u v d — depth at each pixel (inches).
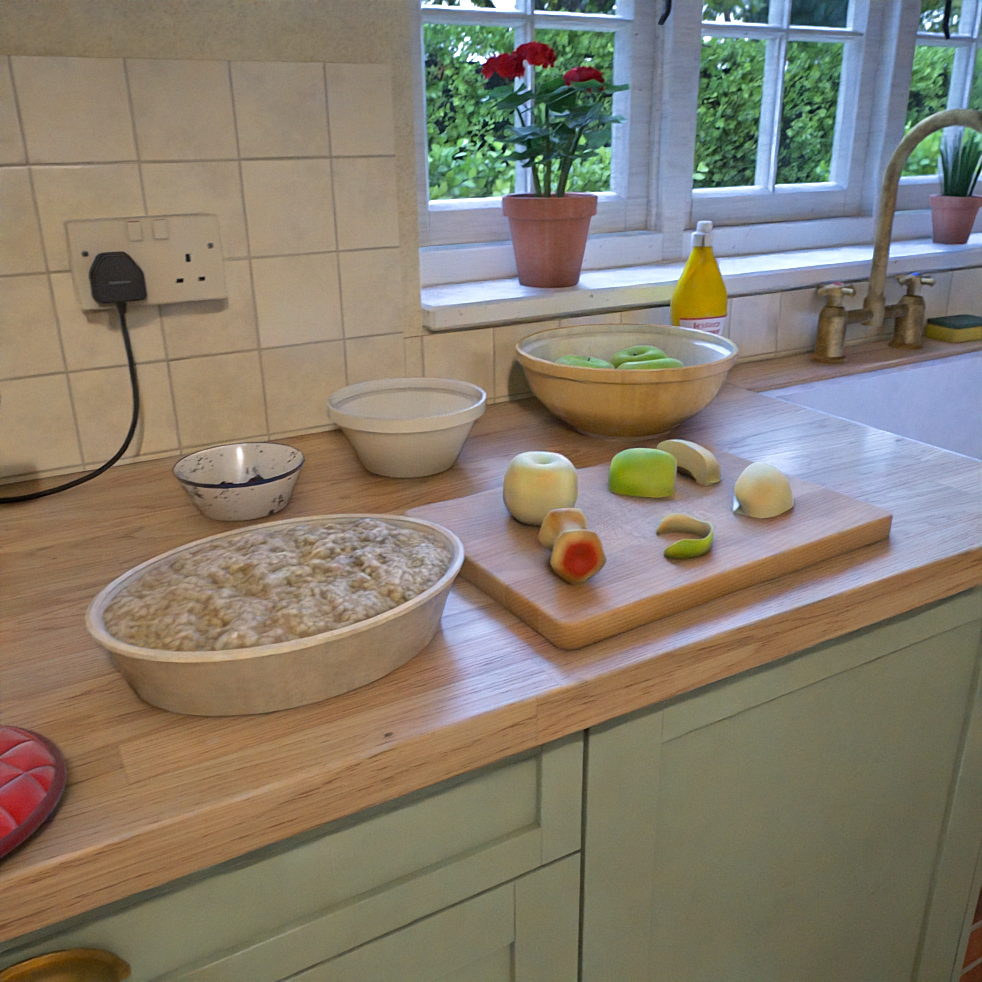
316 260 41.37
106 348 38.22
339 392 39.71
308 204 40.43
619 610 25.55
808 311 57.51
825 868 36.20
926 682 35.58
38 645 25.80
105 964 21.02
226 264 39.52
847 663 32.05
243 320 40.61
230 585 24.07
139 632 22.29
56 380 37.67
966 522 32.89
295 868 23.44
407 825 24.84
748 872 33.63
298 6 38.12
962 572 30.91
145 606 22.83
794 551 29.04
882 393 54.74
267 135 38.71
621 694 24.59
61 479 38.46
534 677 23.91
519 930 27.94
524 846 26.90
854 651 32.03
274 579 23.76
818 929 37.42
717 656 26.04
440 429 36.08
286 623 22.14
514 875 27.08
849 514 31.51
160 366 39.50
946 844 39.92
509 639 25.73
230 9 36.93
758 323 55.75
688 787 30.33
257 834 20.26
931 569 29.95
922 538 31.67
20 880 17.88
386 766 21.44
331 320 42.58
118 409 39.20
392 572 24.47
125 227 35.73
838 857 36.43
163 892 21.75
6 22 33.51
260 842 20.37
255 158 38.76
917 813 38.45
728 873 33.02
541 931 28.46
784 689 30.73
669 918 32.10
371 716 22.41
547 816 26.98
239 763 20.80
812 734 32.89
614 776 27.88
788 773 32.91
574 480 30.56
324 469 39.14
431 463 37.56
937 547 30.97
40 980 20.05
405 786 21.91
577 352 47.16
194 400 40.65
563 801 27.11
